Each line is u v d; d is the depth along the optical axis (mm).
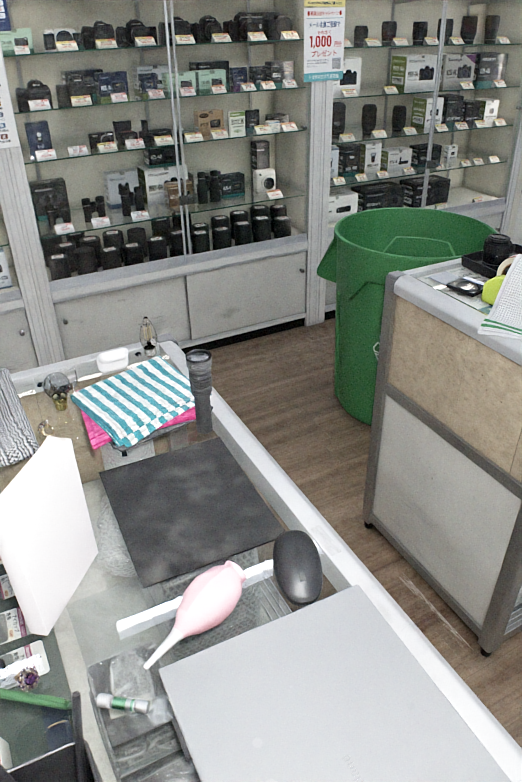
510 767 534
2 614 1055
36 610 644
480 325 1314
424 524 1722
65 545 688
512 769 533
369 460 1885
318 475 2271
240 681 593
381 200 3371
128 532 799
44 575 649
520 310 1289
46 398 1216
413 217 2550
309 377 2869
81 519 720
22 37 2241
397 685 585
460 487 1531
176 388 1019
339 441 2445
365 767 519
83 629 1035
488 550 1493
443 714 558
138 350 1238
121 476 896
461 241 2476
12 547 590
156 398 995
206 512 829
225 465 913
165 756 720
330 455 2370
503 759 541
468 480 1495
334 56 2639
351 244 2157
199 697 579
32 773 460
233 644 629
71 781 489
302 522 810
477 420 1408
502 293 1322
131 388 1023
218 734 548
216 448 949
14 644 1004
